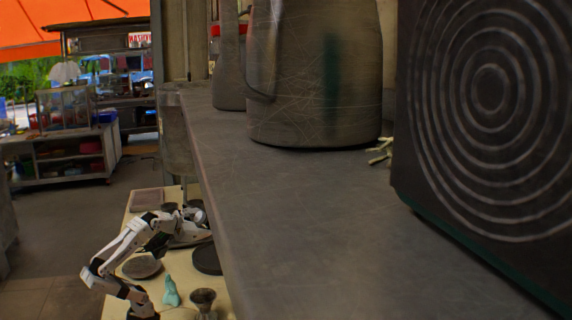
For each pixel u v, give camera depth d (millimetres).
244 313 105
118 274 956
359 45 260
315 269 122
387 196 186
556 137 77
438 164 128
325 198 185
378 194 189
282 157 262
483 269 115
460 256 125
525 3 80
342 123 271
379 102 294
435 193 129
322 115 267
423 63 130
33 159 3739
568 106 72
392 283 112
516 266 92
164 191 1602
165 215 711
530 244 87
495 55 94
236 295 119
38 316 1836
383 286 111
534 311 91
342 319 96
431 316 95
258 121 291
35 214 3266
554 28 72
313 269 122
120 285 625
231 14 230
